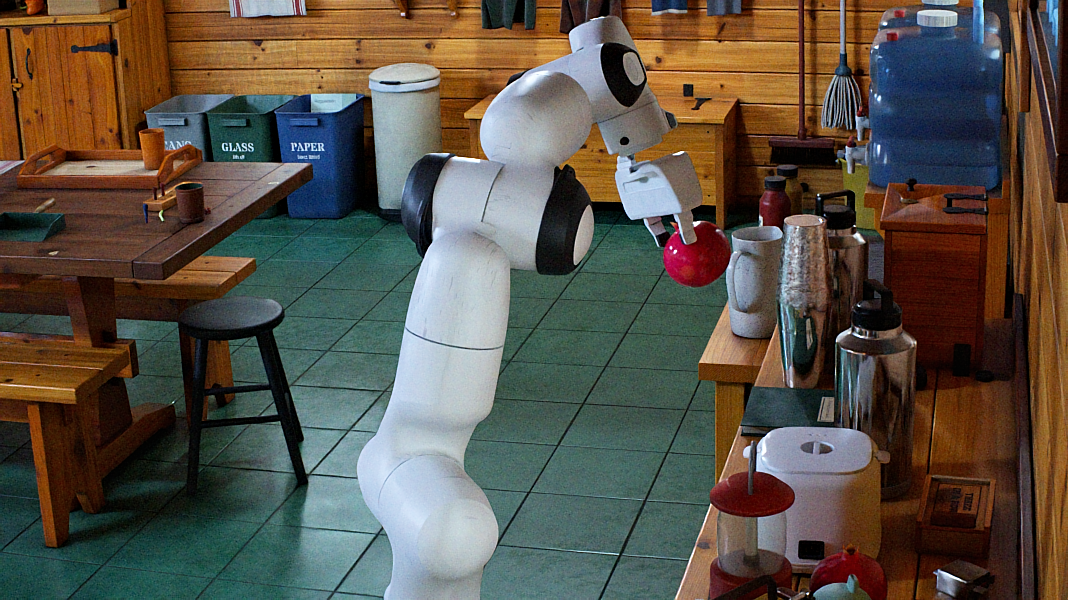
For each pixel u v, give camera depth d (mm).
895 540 2188
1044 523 1896
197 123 7094
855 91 6627
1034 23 2354
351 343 5603
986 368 2759
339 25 7219
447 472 1813
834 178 6849
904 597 2039
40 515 4406
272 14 7196
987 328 2943
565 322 5708
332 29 7233
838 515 2061
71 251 4045
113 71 7067
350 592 3945
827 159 6740
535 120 1858
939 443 2479
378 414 5000
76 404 4285
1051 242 2062
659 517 4256
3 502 4492
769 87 6802
